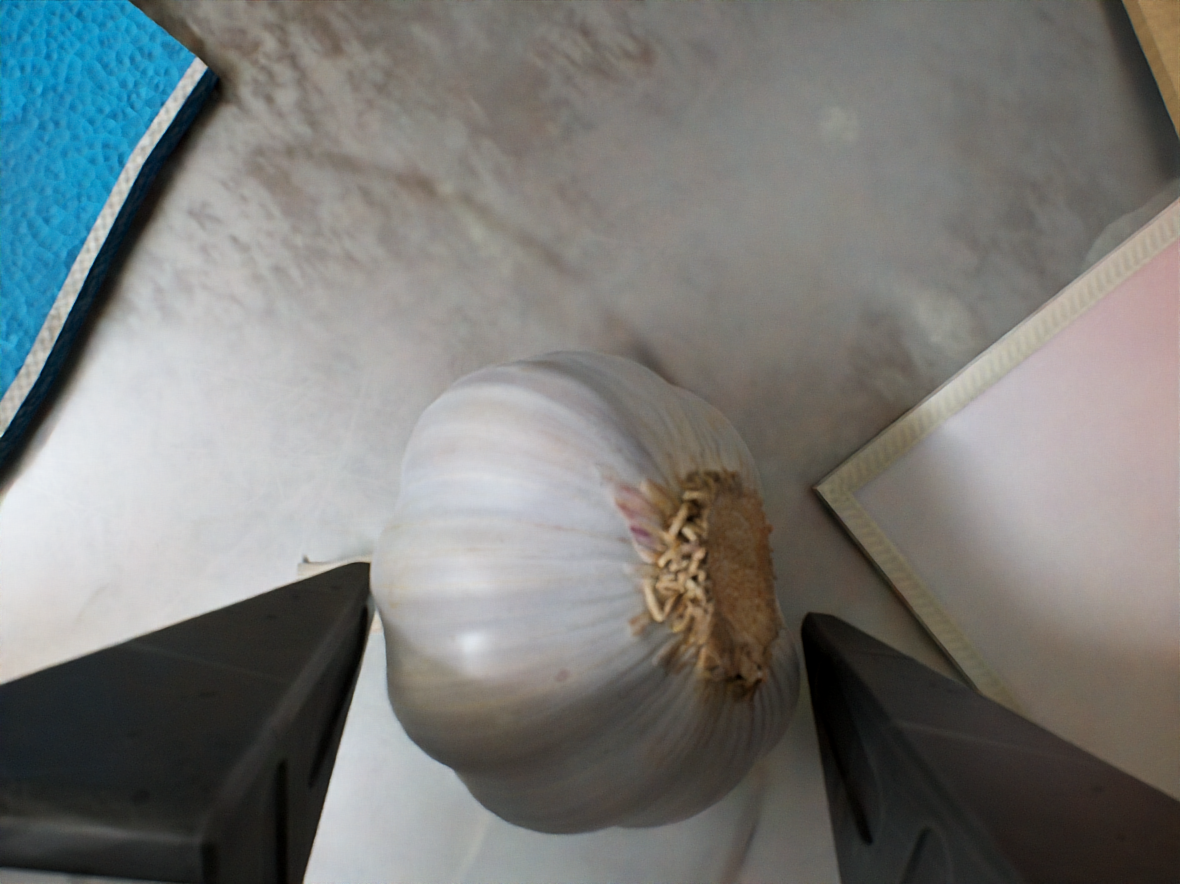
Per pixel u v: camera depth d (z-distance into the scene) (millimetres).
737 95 142
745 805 140
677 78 142
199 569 146
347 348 145
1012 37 140
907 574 135
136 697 77
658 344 142
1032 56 139
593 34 143
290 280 145
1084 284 134
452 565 94
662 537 96
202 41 147
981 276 139
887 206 140
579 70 143
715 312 142
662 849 141
